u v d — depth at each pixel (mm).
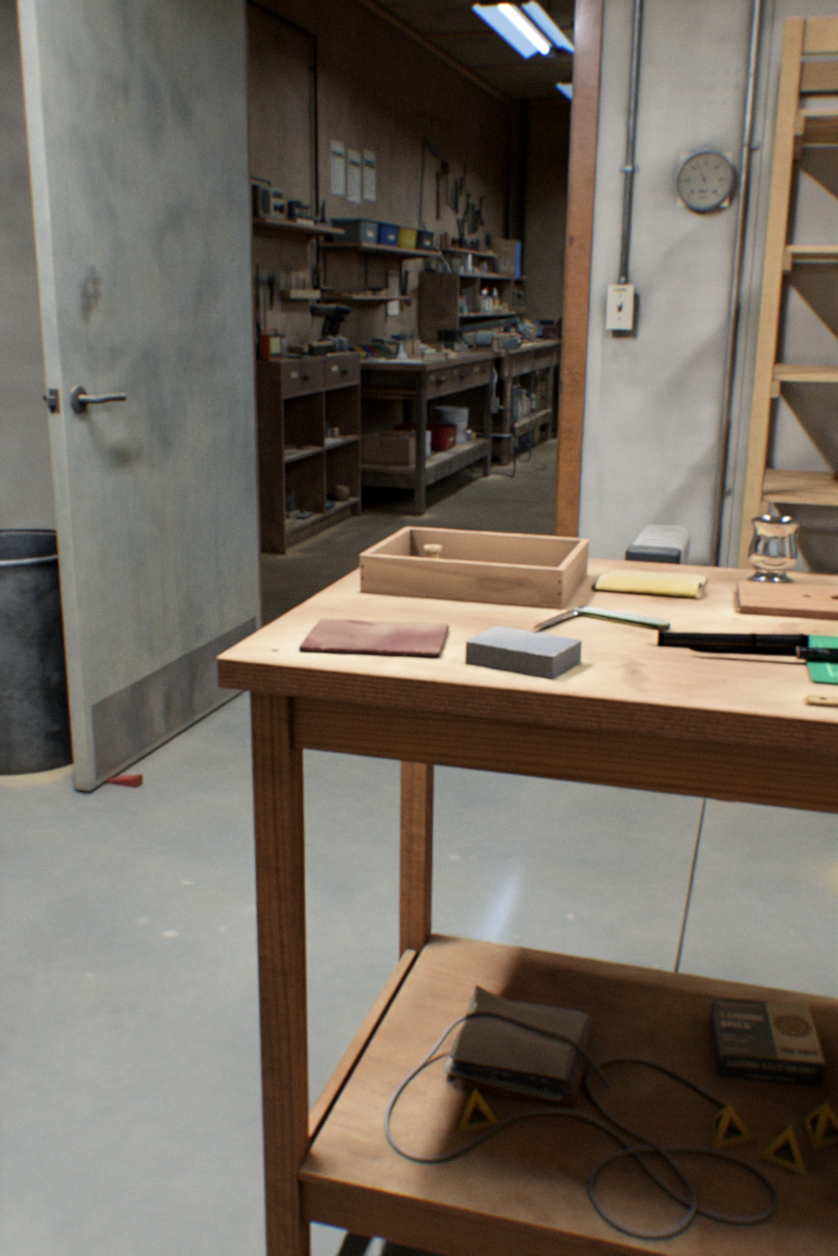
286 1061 1378
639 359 3324
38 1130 1809
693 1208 1352
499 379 8934
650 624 1370
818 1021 1723
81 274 2774
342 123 6843
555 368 11094
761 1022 1654
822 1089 1574
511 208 10836
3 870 2621
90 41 2721
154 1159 1751
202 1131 1811
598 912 2470
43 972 2230
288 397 5703
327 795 3034
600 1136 1481
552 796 3043
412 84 7992
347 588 1541
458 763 1231
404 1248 1592
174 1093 1896
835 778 1122
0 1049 2002
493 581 1462
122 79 2854
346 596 1500
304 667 1219
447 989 1793
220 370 3452
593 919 2442
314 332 6715
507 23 5918
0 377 3920
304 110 6309
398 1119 1508
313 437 6216
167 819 2885
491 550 1652
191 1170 1730
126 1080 1926
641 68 3132
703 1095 1560
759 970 2263
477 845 2767
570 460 3439
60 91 2636
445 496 7585
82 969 2241
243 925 2404
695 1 3055
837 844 2792
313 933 2377
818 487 2949
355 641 1277
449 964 1860
